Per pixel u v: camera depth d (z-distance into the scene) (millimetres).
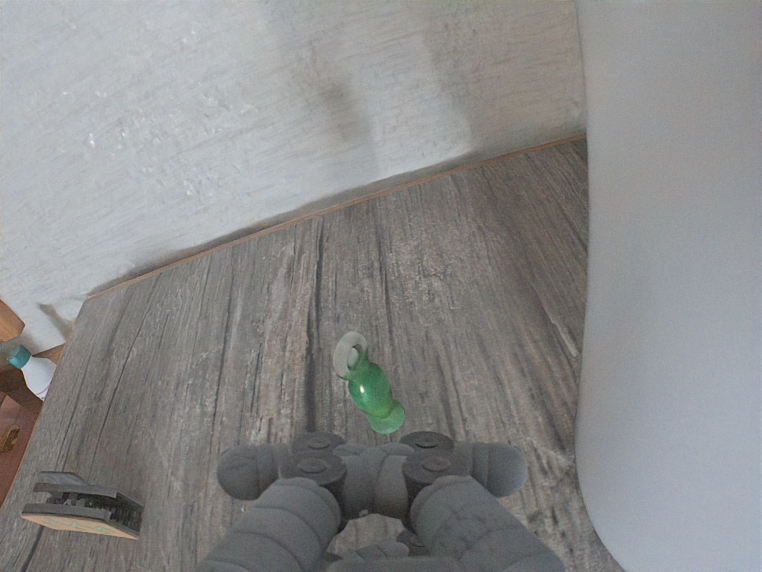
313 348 306
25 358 421
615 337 98
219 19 315
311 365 296
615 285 90
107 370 360
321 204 455
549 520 184
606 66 63
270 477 111
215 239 468
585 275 278
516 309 277
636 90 55
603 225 91
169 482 259
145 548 227
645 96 53
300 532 83
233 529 81
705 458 69
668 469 85
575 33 348
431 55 359
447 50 357
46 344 551
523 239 319
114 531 223
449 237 345
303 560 78
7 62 298
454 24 341
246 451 115
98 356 379
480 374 253
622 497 120
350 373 205
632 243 75
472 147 427
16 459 433
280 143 403
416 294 313
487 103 395
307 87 369
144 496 255
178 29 313
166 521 238
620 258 83
